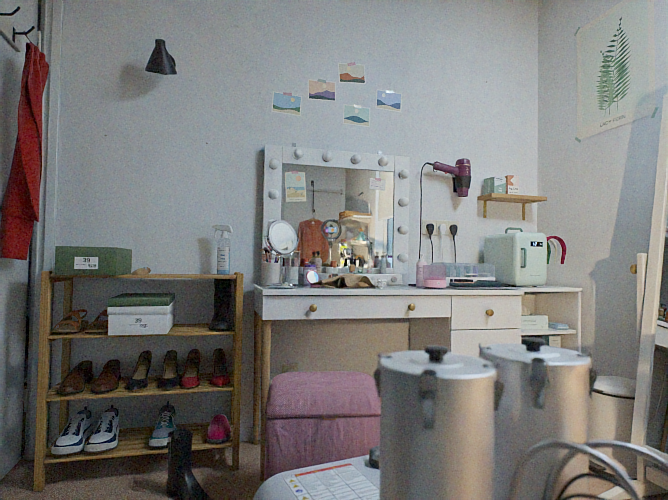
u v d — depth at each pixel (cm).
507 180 240.9
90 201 192.1
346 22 225.5
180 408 200.1
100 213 193.1
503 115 249.5
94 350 191.3
